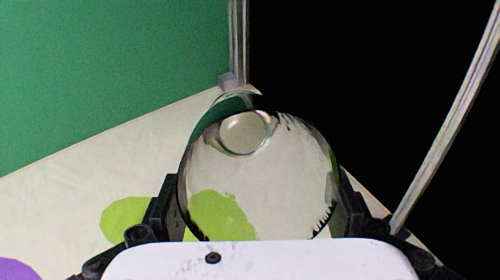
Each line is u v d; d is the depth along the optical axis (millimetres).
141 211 666
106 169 742
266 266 99
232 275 96
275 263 100
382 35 649
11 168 726
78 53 665
